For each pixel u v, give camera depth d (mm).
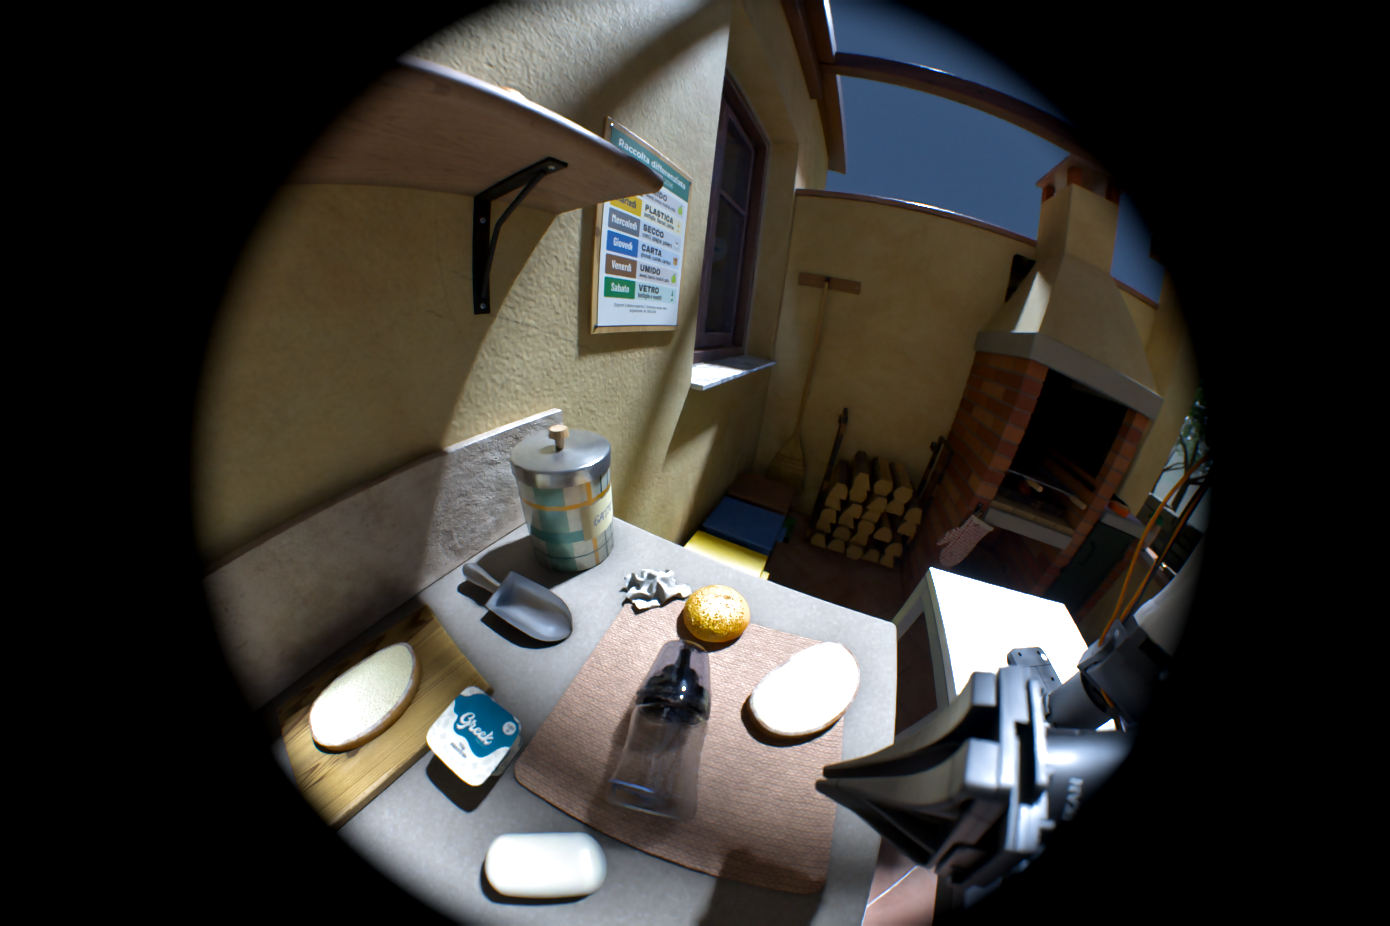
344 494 196
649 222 478
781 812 155
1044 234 712
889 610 1321
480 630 270
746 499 1463
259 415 111
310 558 160
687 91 385
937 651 276
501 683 227
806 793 168
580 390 500
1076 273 586
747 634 316
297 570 147
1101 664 107
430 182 161
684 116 419
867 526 1489
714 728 221
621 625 310
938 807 54
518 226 286
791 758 196
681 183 503
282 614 128
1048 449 1076
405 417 252
